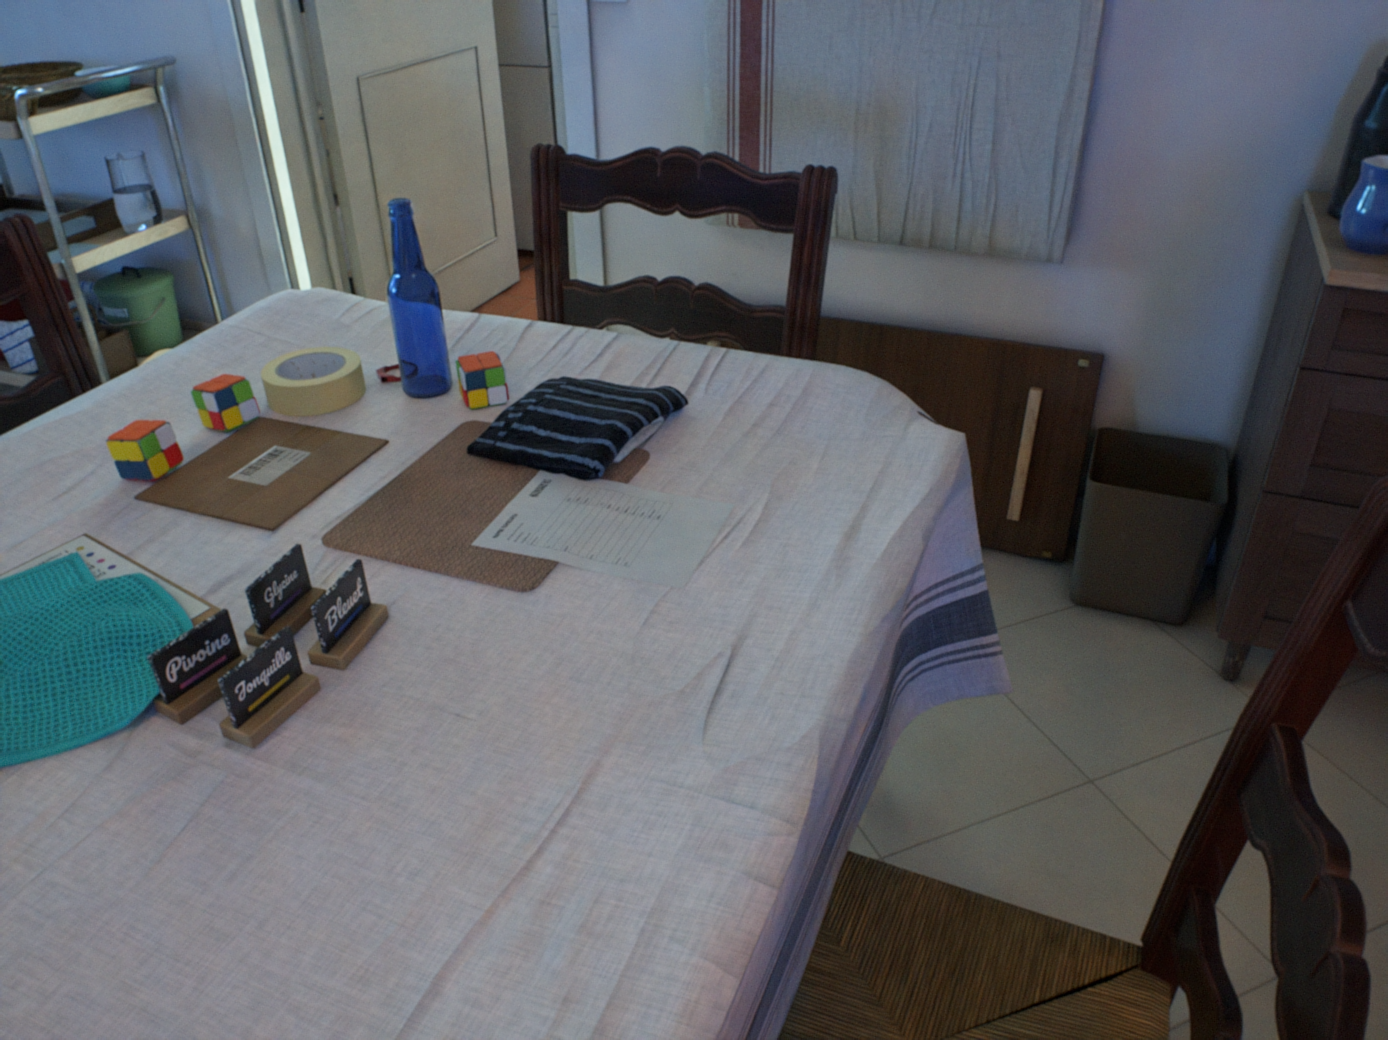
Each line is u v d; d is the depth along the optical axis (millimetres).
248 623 904
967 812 1700
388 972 615
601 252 2468
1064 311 2131
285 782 746
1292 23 1740
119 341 2767
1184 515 1959
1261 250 1932
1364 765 1759
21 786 746
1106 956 950
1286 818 723
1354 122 1630
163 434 1107
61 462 1137
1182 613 2072
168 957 625
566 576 953
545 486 1081
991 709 1903
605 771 746
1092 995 917
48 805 730
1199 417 2129
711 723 775
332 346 1398
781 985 836
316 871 679
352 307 1474
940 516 1080
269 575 865
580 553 980
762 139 2120
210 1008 596
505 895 659
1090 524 2047
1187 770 1763
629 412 1139
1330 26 1720
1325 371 1581
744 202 1473
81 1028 586
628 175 1527
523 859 683
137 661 854
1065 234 1979
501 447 1121
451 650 868
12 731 783
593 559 974
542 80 3696
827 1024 905
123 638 857
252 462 1140
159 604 915
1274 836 735
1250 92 1814
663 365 1304
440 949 627
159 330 2911
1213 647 2032
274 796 735
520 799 728
